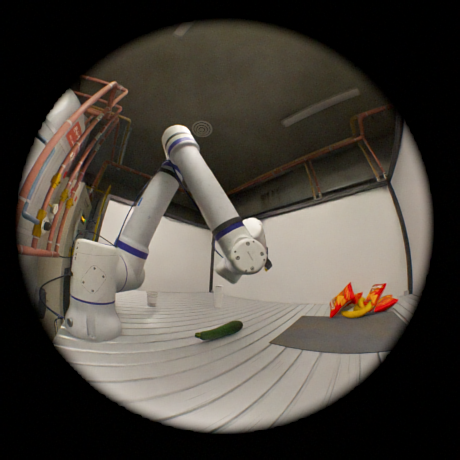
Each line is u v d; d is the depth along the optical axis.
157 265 1.257
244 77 0.993
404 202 0.407
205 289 1.576
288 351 0.288
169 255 1.370
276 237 1.213
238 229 0.395
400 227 0.474
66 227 0.800
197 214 4.455
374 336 0.193
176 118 1.534
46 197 0.353
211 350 0.320
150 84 0.990
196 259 1.586
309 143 1.761
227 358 0.279
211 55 0.749
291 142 1.823
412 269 0.338
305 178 2.202
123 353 0.208
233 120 1.587
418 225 0.286
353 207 0.774
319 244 0.923
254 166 2.467
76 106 0.366
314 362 0.204
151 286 1.162
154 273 1.216
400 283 0.397
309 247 0.976
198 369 0.220
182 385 0.155
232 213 0.413
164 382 0.153
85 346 0.157
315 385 0.124
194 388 0.152
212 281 1.636
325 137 1.568
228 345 0.357
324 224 0.927
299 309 0.741
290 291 0.983
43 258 0.572
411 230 0.362
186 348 0.315
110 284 0.314
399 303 0.296
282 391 0.134
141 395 0.099
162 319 0.526
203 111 1.457
